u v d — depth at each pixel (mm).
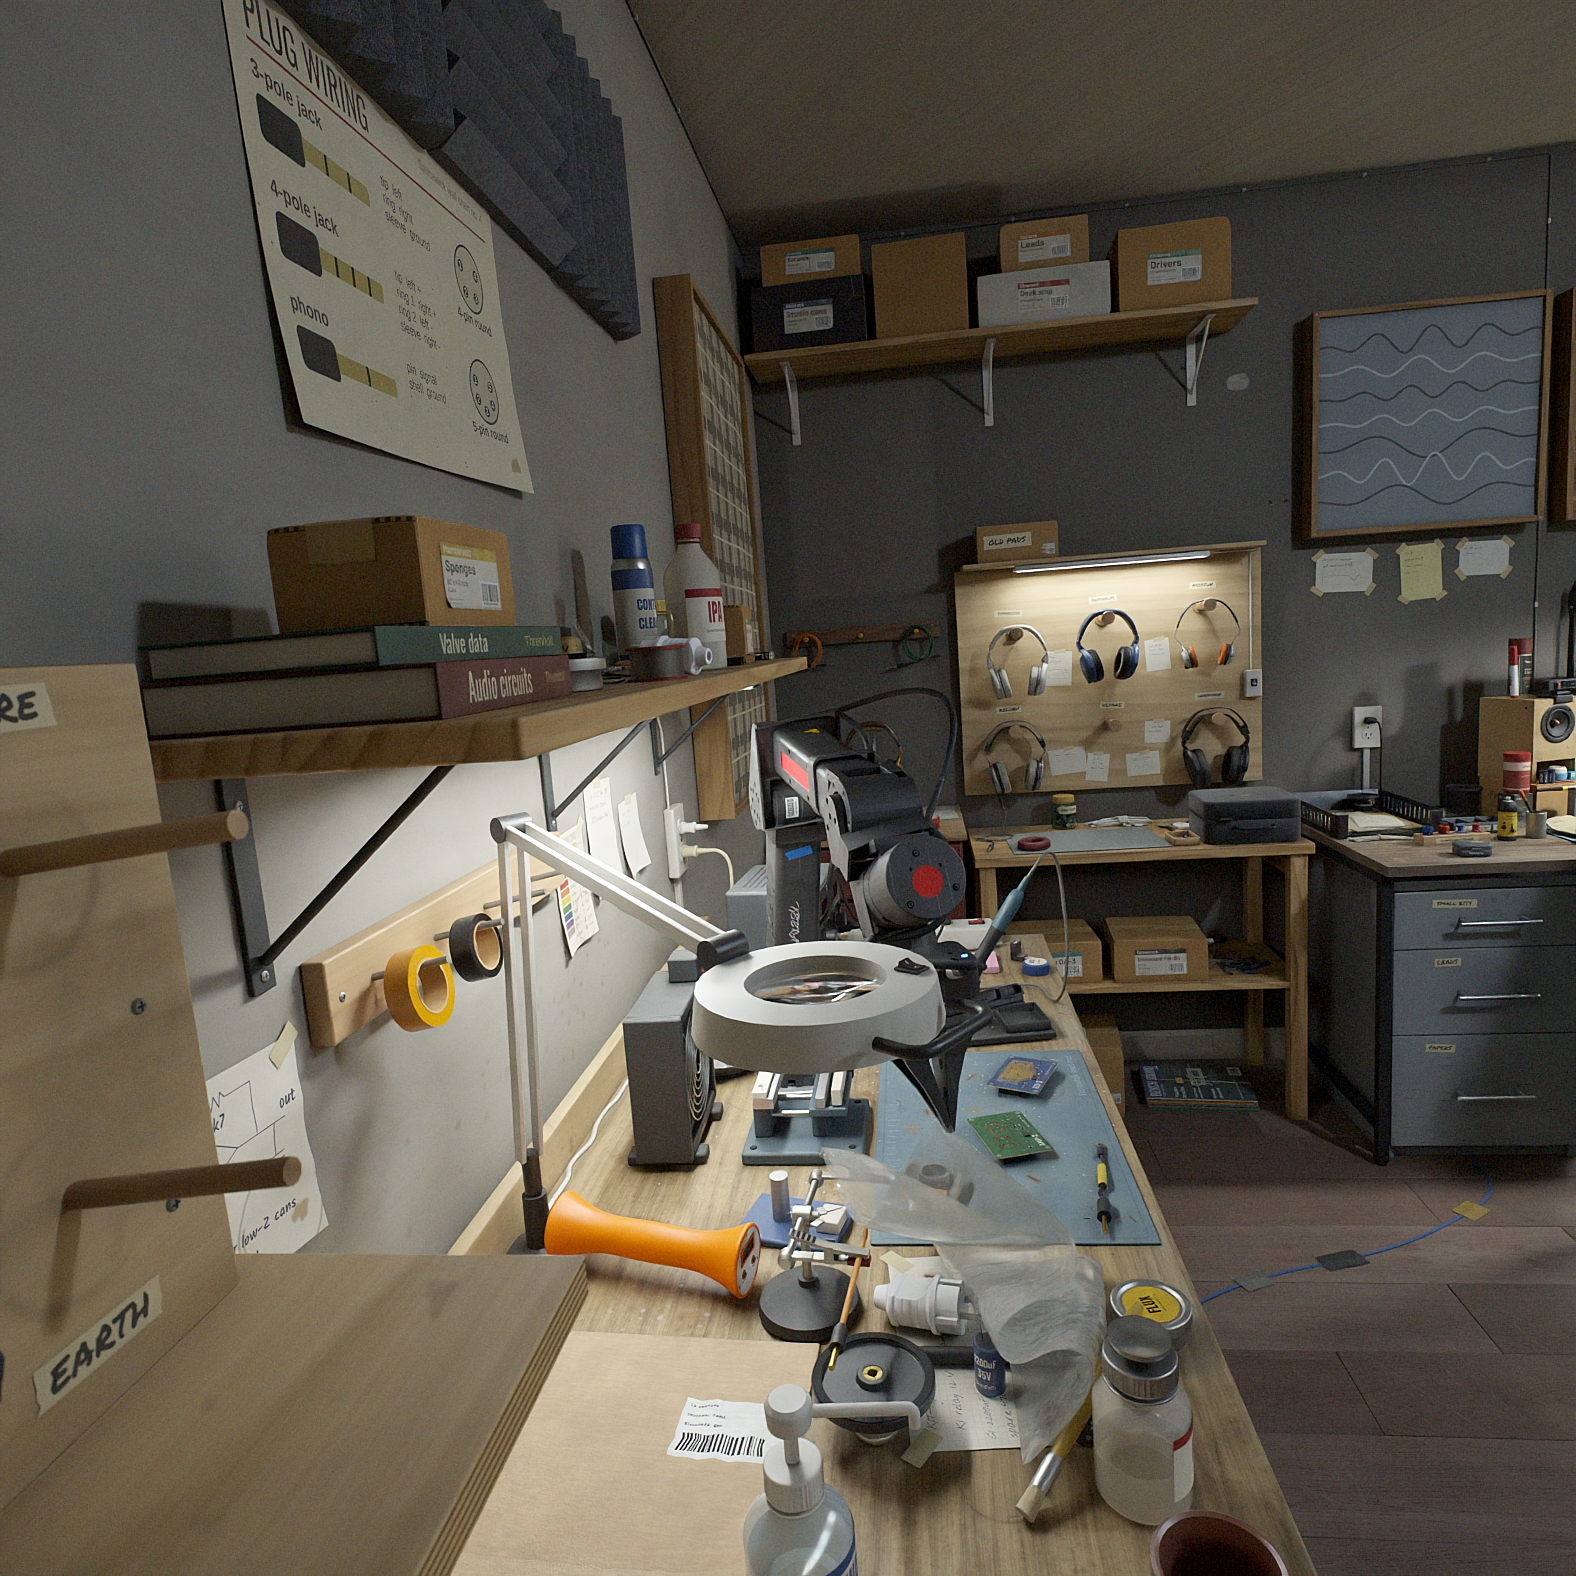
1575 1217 2095
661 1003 1038
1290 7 1853
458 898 856
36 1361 300
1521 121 2374
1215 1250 2075
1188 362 2693
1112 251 2547
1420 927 2261
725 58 1881
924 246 2528
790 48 1865
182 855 567
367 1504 281
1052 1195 923
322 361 721
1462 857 2233
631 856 1420
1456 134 2416
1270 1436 1600
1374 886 2351
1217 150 2407
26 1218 300
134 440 548
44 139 501
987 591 2820
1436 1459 1534
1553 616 2683
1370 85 2156
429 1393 322
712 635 1116
